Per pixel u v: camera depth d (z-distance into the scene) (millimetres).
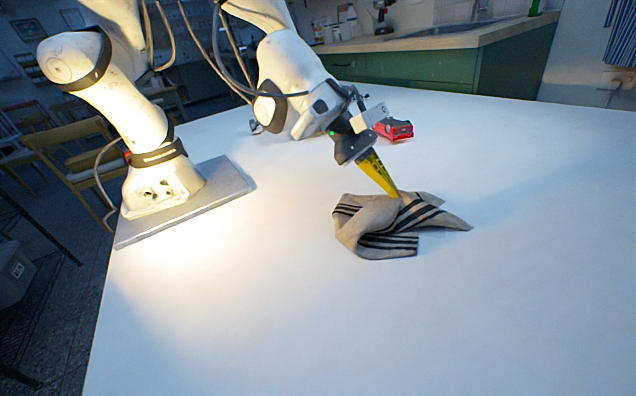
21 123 4965
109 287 480
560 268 357
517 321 310
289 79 425
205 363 333
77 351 1187
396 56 1366
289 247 486
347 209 530
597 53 1145
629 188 460
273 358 324
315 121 396
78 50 449
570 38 1196
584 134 637
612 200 443
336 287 394
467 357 289
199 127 1364
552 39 1241
